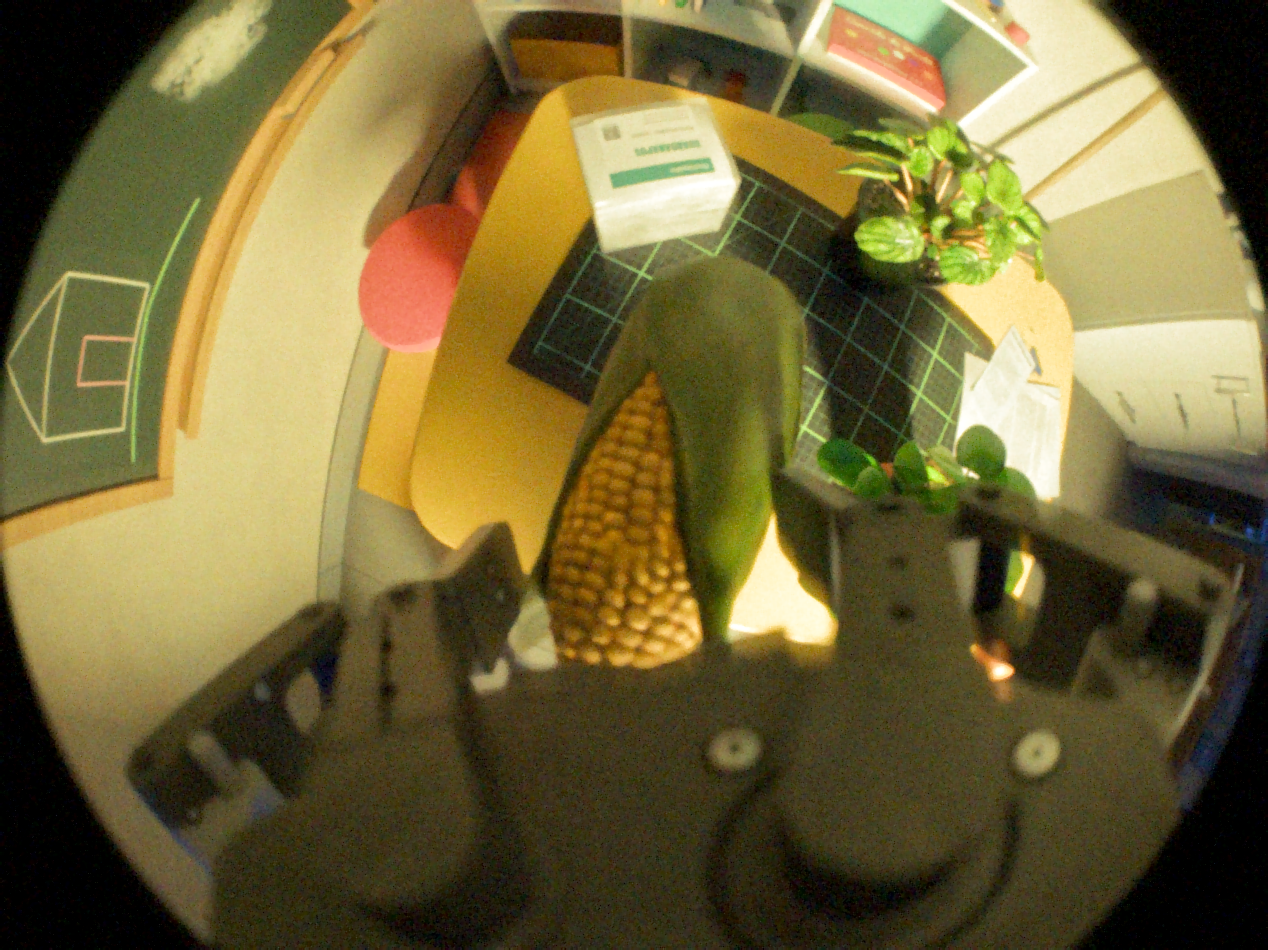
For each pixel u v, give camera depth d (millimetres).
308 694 822
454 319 382
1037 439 398
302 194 437
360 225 622
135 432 259
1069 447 916
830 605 77
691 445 92
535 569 104
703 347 101
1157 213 254
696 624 92
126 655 225
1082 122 298
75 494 145
